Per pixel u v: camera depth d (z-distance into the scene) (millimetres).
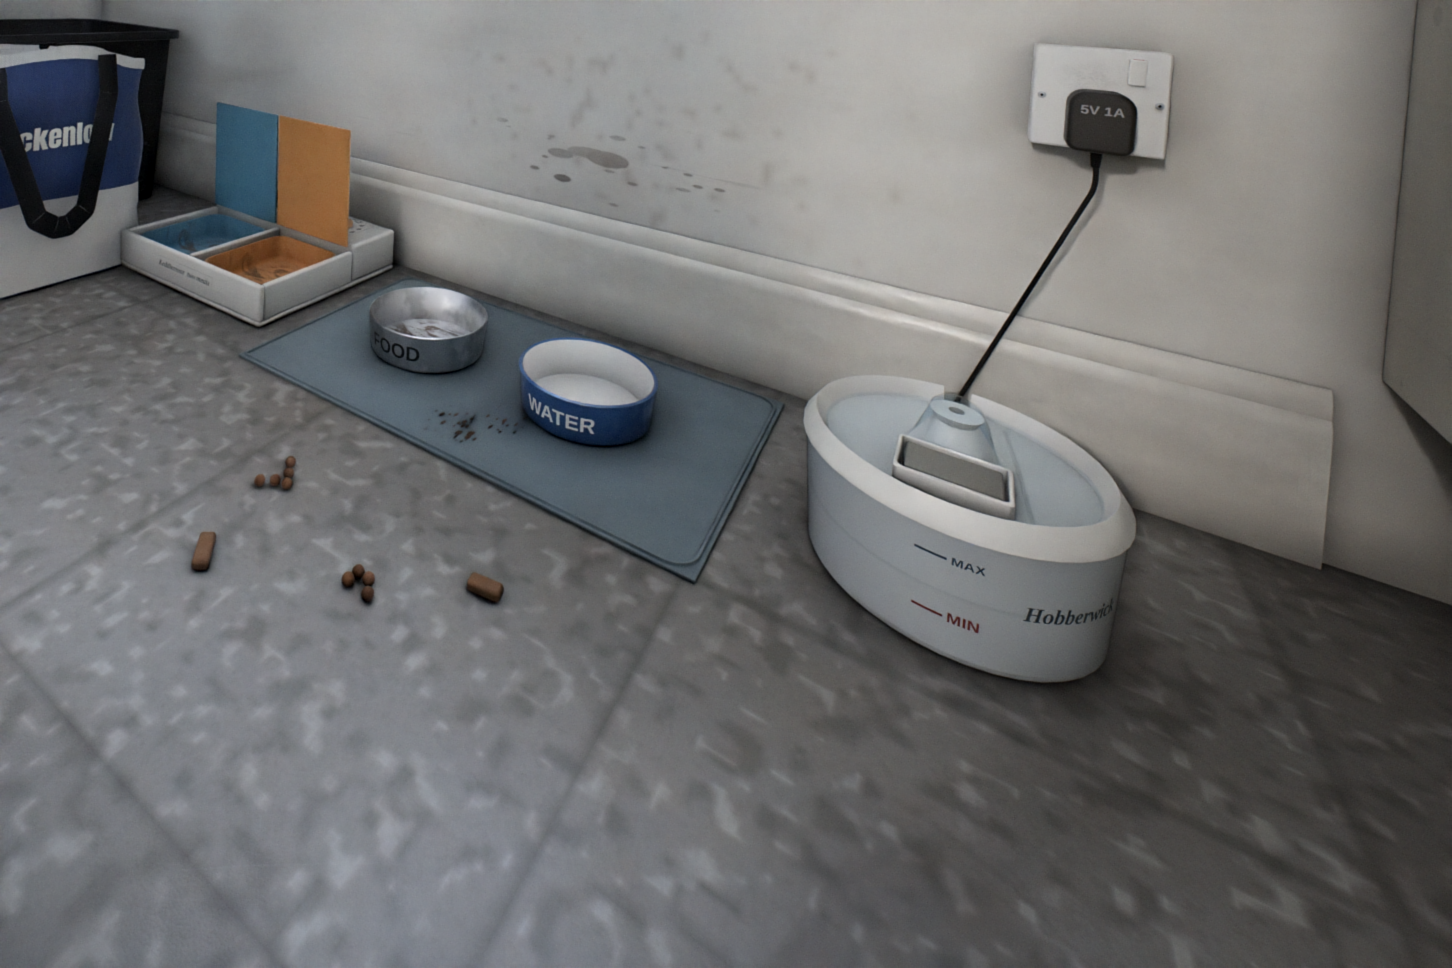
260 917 333
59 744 402
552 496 615
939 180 735
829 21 791
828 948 333
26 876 344
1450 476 554
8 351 801
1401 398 567
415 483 626
